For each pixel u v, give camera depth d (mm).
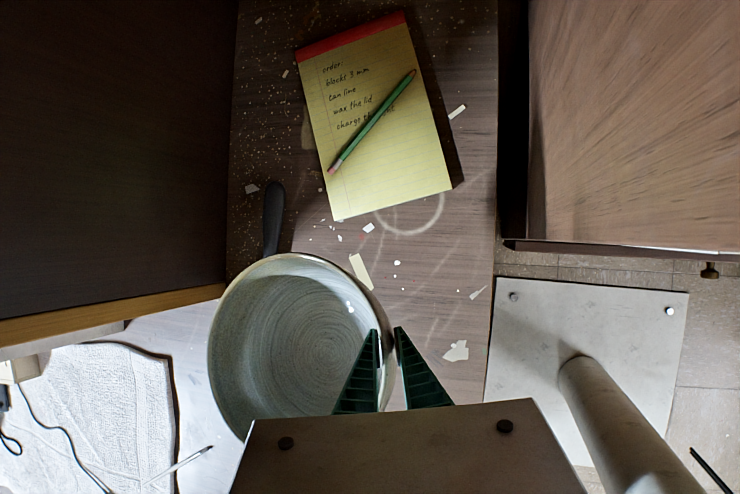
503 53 665
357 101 430
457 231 417
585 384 867
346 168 438
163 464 542
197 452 522
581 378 907
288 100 462
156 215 380
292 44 457
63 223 285
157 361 527
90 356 569
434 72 413
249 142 479
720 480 549
